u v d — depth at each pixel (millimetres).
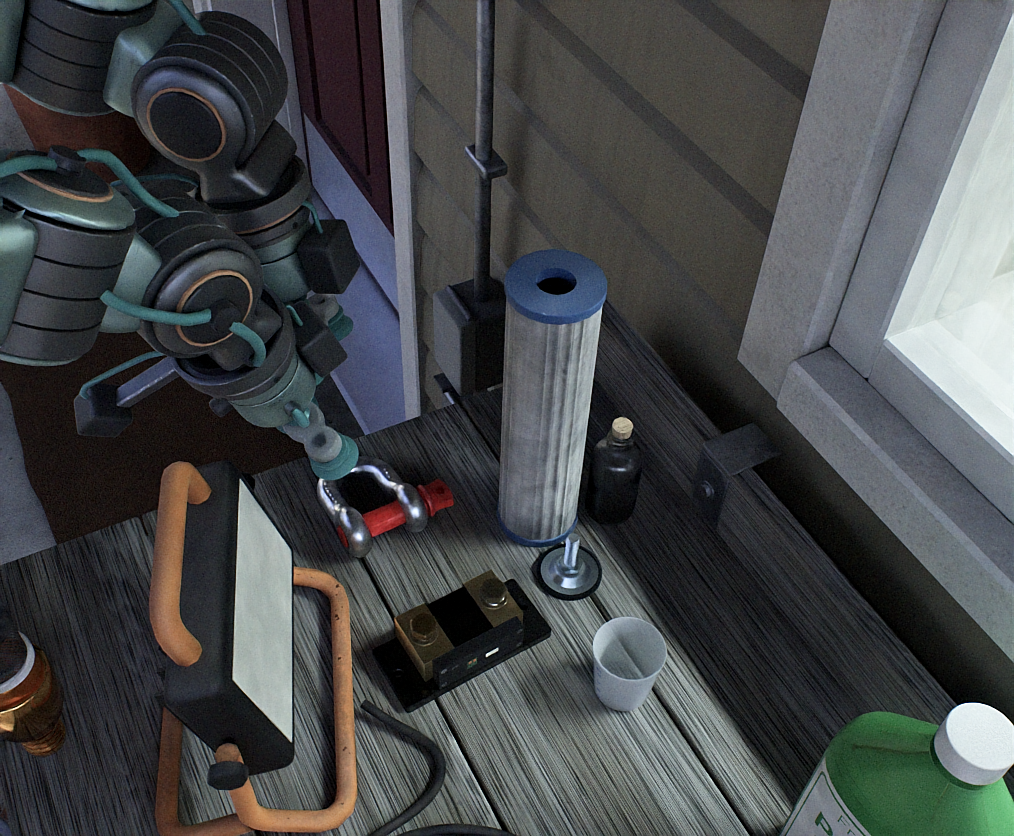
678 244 883
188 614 601
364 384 2141
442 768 715
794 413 776
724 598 817
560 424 740
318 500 868
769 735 744
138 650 774
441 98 1234
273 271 654
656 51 822
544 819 700
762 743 740
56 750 719
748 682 770
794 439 834
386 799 706
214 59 564
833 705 760
